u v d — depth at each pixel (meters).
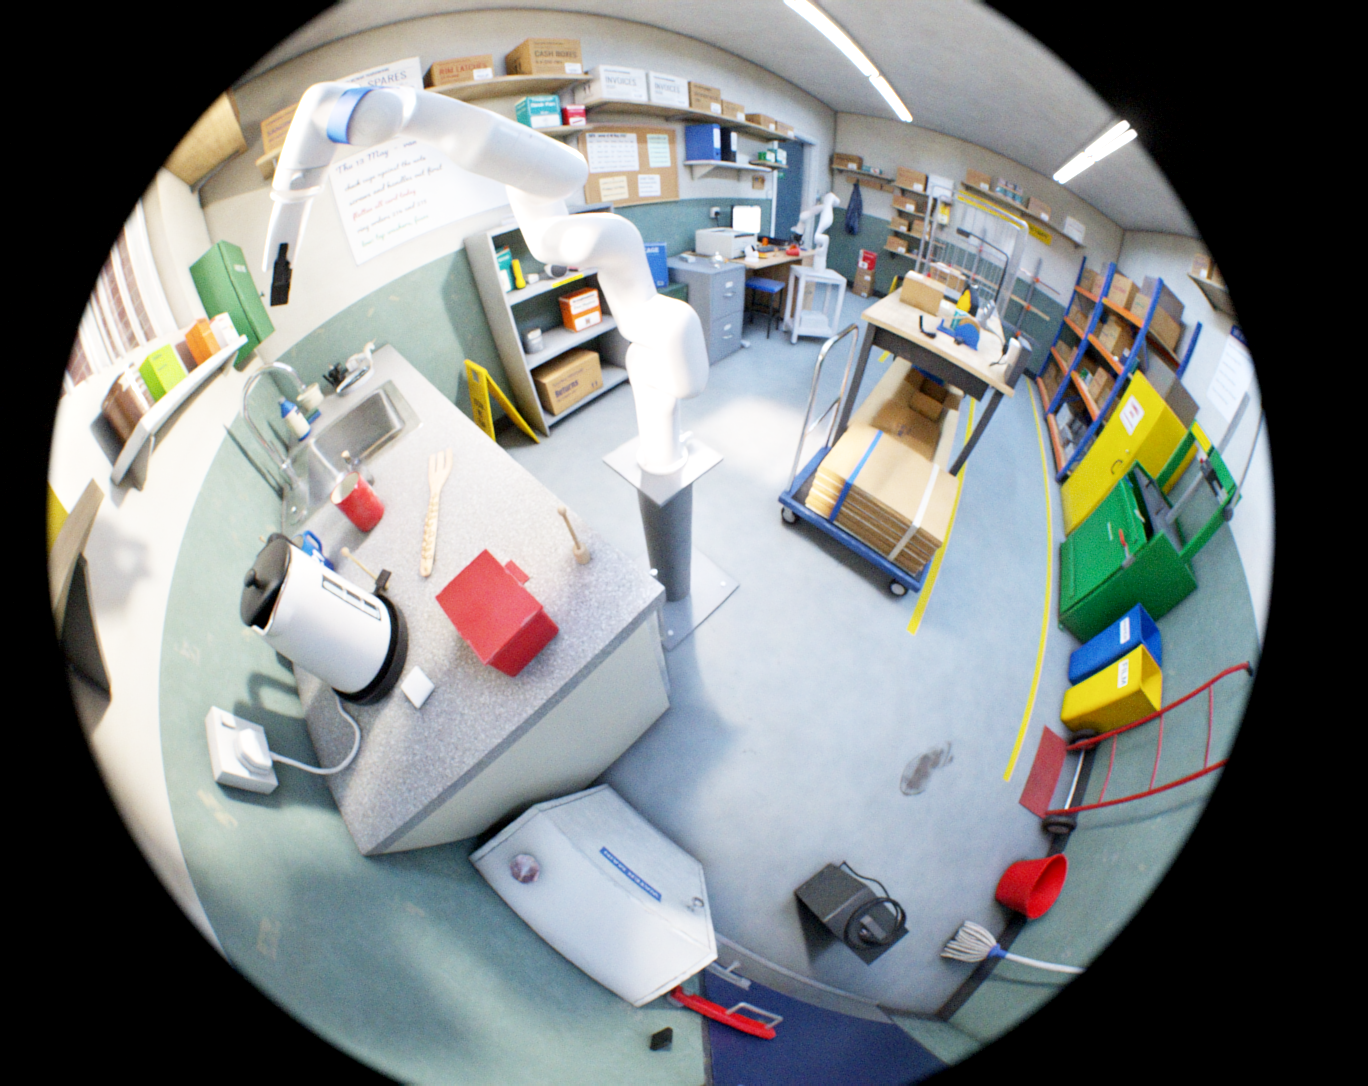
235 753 0.128
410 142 0.661
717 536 1.586
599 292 1.949
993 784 0.751
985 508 1.569
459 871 0.349
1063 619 1.046
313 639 0.264
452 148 0.214
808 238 3.393
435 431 0.712
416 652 0.406
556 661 0.401
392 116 0.107
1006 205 1.504
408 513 0.564
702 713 1.146
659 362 0.605
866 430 1.372
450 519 0.546
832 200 1.793
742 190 2.237
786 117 1.804
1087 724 0.623
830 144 2.406
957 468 1.261
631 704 0.705
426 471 0.629
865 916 0.443
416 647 0.411
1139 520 0.573
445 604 0.368
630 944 0.309
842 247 3.613
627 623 0.427
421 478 0.618
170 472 0.182
